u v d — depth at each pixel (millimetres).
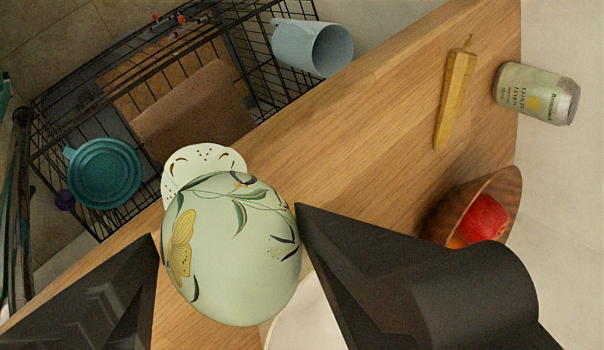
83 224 621
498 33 432
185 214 104
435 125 415
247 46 1217
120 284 86
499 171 413
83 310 69
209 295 92
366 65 335
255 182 117
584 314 512
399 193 423
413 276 53
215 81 640
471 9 376
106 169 609
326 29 685
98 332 71
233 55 1188
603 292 522
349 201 371
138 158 626
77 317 66
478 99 459
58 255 1065
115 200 635
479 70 433
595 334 480
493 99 487
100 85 954
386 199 411
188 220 102
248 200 105
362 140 347
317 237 97
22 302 304
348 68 341
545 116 418
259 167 287
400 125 374
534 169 613
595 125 458
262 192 112
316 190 336
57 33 848
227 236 95
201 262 94
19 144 643
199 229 98
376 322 67
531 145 589
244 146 298
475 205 471
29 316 67
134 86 588
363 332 87
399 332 57
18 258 357
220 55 1130
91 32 904
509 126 561
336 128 320
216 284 91
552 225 647
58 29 845
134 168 631
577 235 602
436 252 70
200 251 95
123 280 88
